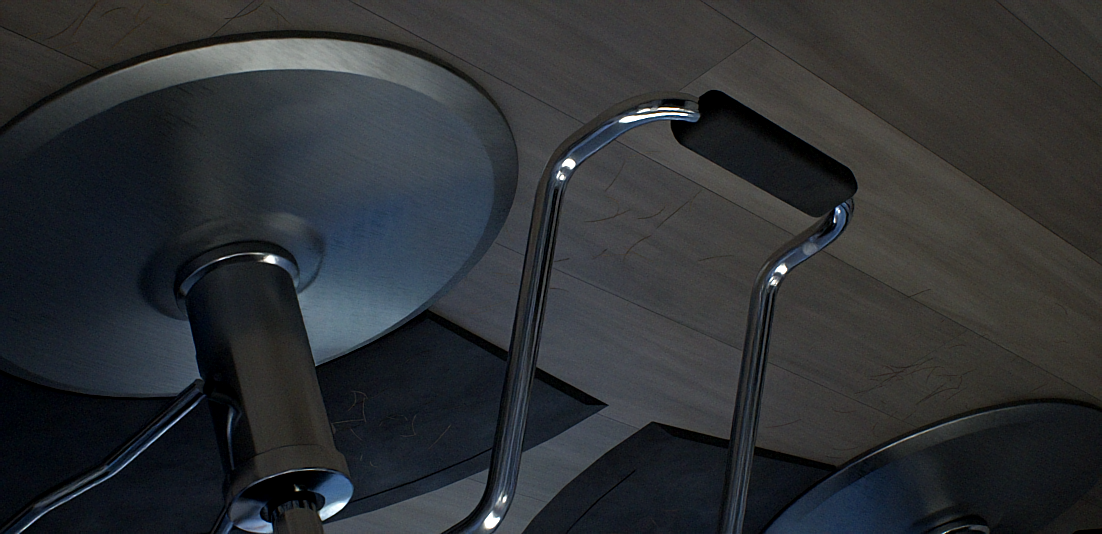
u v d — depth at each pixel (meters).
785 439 2.804
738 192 2.261
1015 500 3.107
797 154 1.675
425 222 2.087
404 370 2.359
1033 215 2.485
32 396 2.193
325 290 2.118
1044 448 3.011
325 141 1.930
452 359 2.368
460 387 2.426
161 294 2.017
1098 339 2.826
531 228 1.601
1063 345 2.809
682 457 2.740
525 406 1.571
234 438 1.895
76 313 2.041
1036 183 2.423
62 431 2.267
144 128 1.851
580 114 2.063
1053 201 2.470
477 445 2.555
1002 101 2.255
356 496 2.580
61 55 1.779
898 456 2.910
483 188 2.083
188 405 1.894
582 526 2.832
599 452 2.682
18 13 1.720
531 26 1.927
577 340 2.429
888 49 2.114
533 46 1.953
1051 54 2.204
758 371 1.813
